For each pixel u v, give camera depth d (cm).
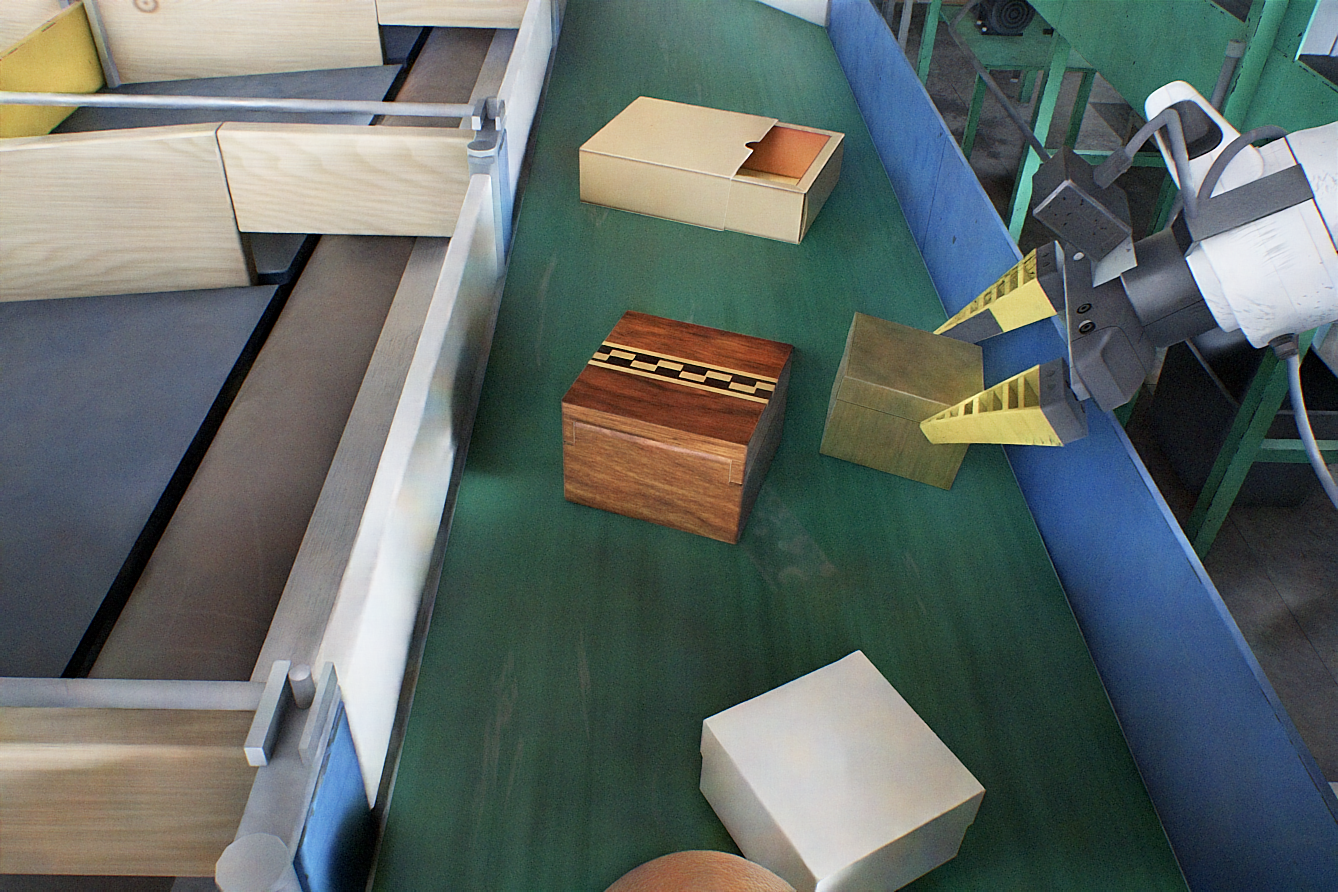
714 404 57.4
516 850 44.3
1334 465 230.2
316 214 84.9
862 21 114.7
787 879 40.6
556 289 81.2
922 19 484.2
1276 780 38.7
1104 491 53.4
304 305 82.6
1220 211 46.4
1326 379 213.8
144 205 84.3
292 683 36.4
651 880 33.9
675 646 53.4
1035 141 258.8
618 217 91.2
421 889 42.8
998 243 70.0
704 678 51.8
